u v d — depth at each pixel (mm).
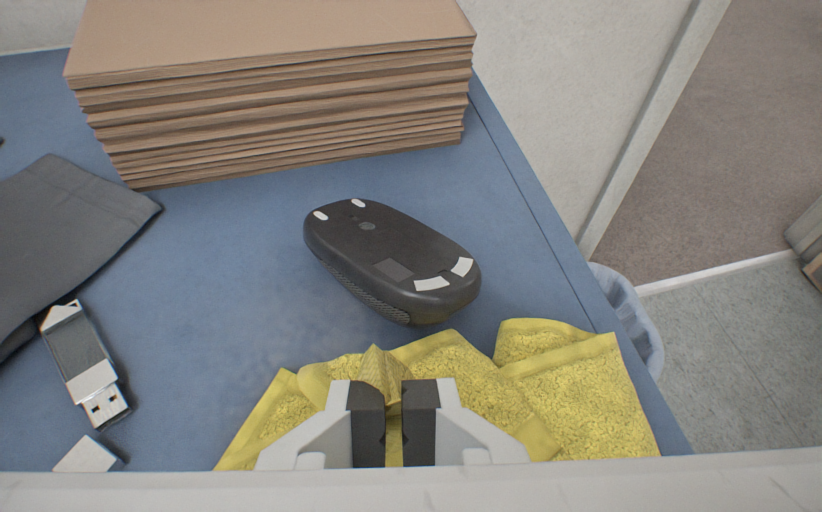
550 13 530
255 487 78
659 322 1321
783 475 79
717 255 1473
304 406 235
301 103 302
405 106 325
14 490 75
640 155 755
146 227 303
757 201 1624
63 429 227
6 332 237
